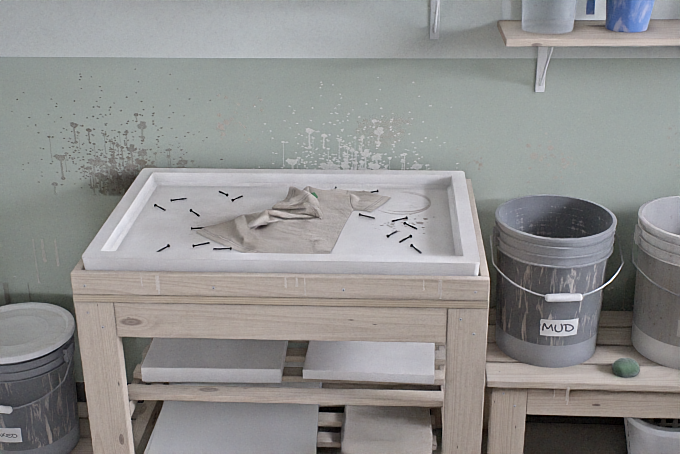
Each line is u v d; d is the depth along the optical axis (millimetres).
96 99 2672
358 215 2456
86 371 2263
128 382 3028
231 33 2578
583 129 2622
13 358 2561
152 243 2315
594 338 2545
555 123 2620
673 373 2487
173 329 2207
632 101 2585
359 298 2147
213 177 2661
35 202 2805
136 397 2347
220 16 2562
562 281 2409
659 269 2439
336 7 2534
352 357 2436
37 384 2632
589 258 2397
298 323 2181
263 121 2668
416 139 2661
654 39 2300
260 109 2655
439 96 2610
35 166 2761
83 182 2772
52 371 2642
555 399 2491
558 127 2624
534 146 2649
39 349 2592
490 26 2529
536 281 2426
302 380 2411
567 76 2569
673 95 2572
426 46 2560
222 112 2665
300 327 2185
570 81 2573
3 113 2705
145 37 2596
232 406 2634
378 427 2614
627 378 2468
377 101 2626
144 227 2403
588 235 2601
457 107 2619
